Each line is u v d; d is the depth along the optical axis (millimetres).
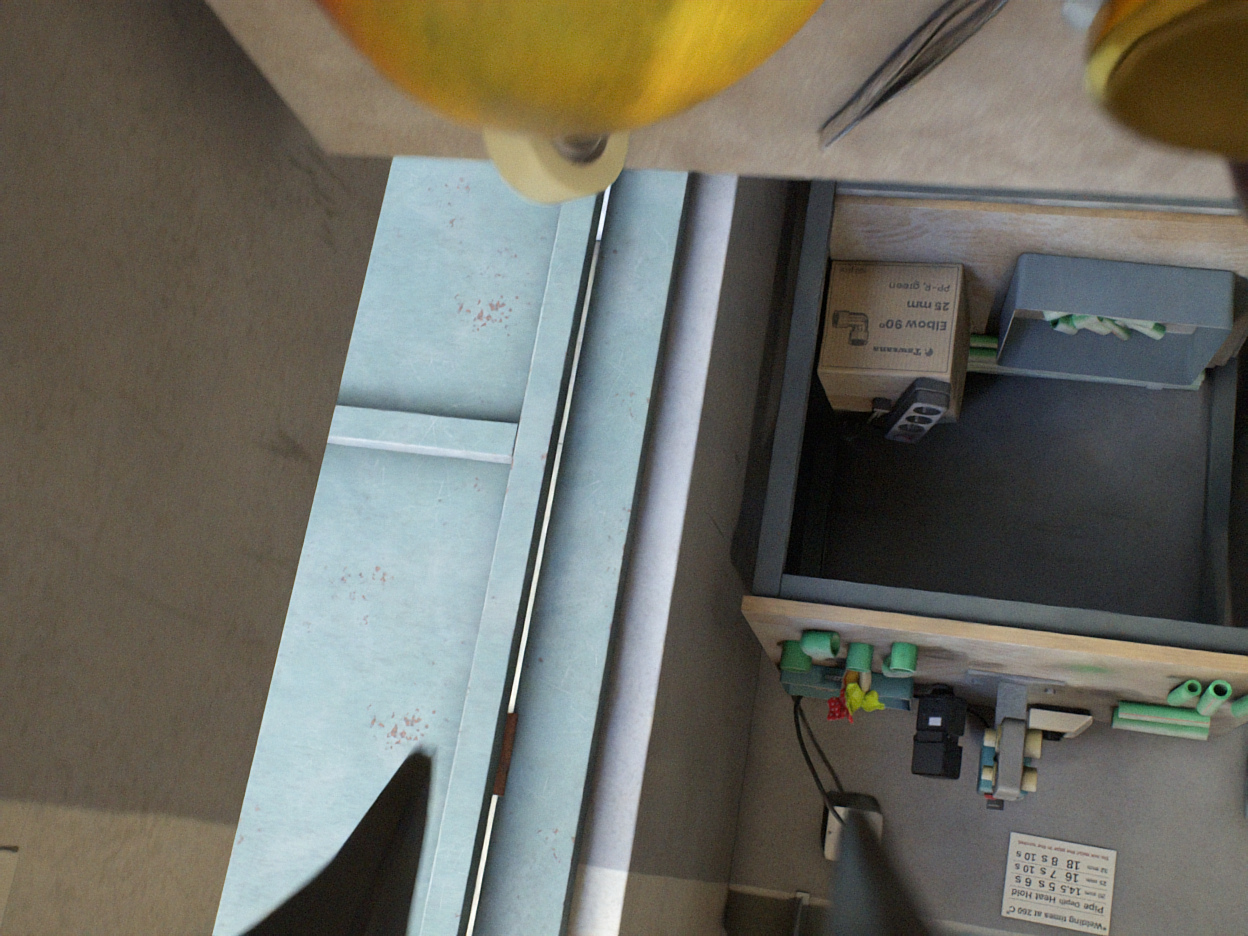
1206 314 1994
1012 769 1842
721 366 1741
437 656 1568
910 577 2399
